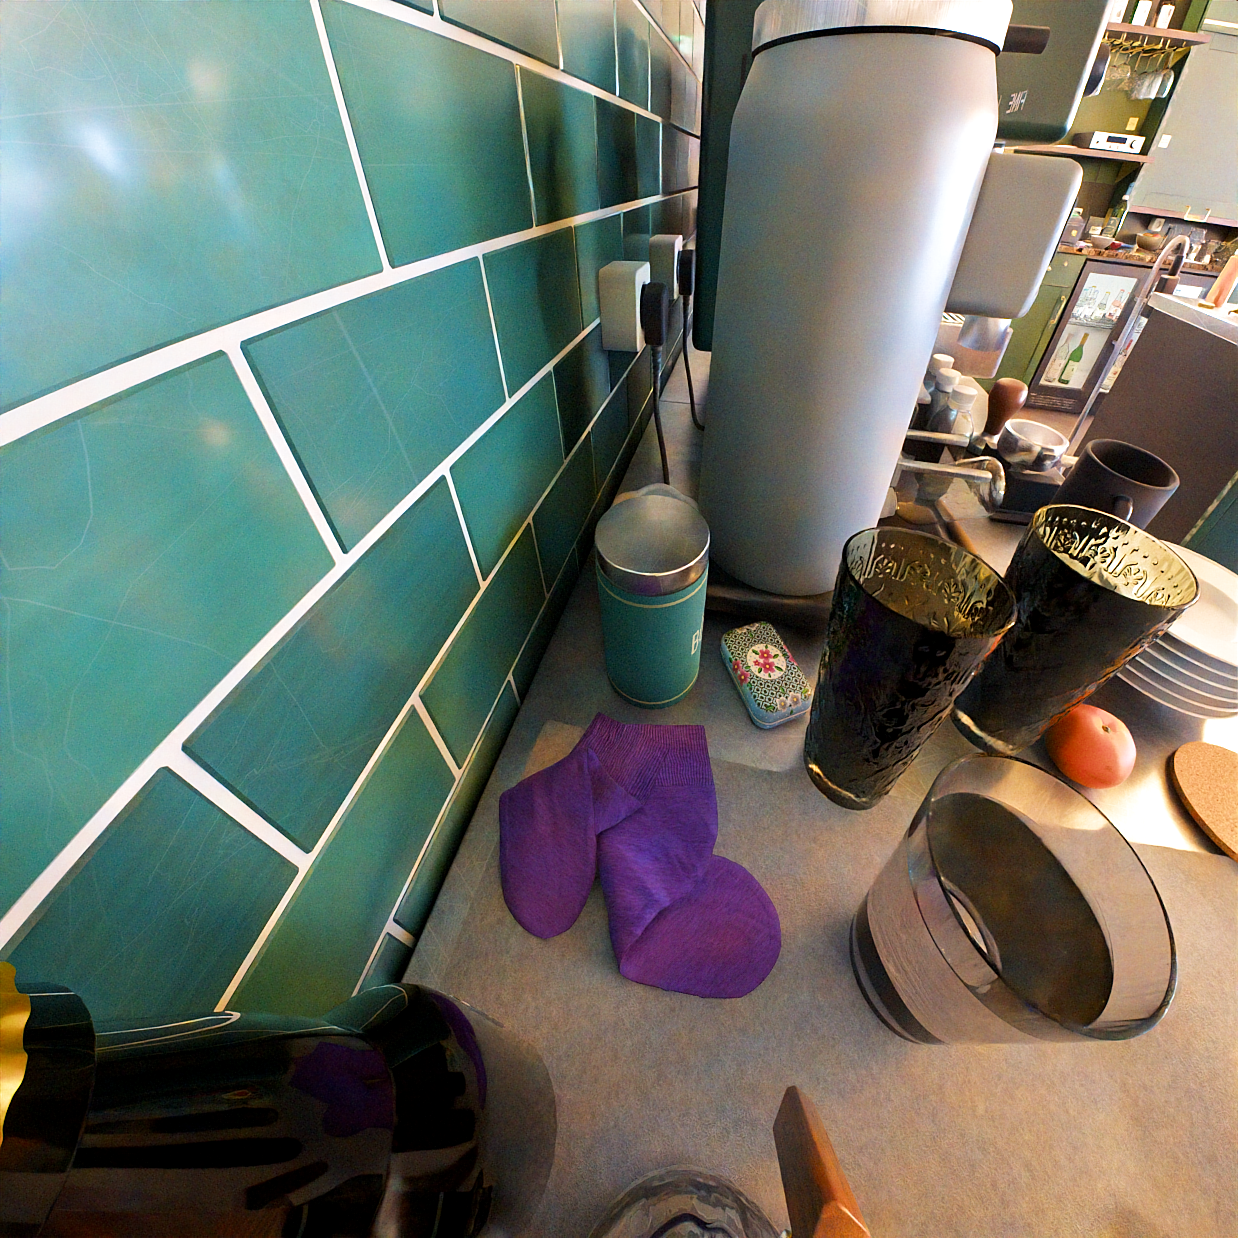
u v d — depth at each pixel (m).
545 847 0.249
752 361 0.284
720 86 0.527
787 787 0.284
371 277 0.162
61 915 0.090
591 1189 0.167
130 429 0.097
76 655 0.091
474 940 0.226
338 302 0.150
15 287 0.074
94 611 0.094
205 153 0.103
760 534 0.342
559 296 0.325
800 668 0.355
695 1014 0.205
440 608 0.228
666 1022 0.204
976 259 0.251
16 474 0.078
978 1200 0.160
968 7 0.176
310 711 0.156
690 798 0.278
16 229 0.073
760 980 0.213
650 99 0.495
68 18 0.073
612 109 0.382
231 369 0.118
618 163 0.417
